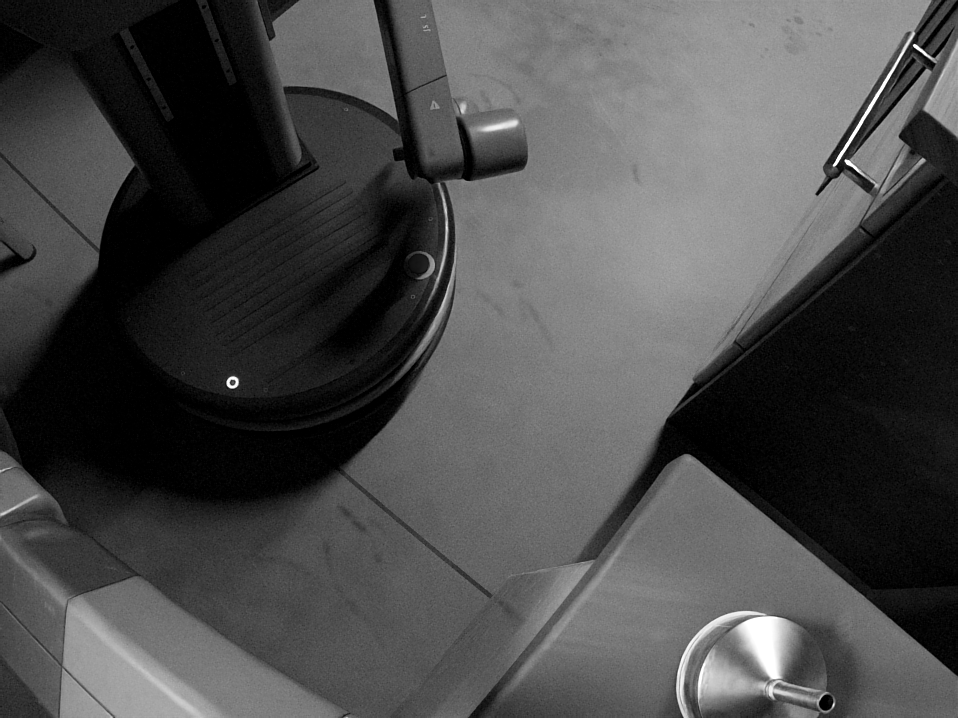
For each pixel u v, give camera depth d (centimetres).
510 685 37.2
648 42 158.5
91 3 46.7
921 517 92.6
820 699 28.8
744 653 34.0
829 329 78.1
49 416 132.4
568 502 129.1
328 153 118.7
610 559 39.1
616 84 154.7
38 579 28.4
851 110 154.9
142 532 126.6
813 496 113.4
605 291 140.5
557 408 133.9
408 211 115.7
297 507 128.4
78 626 26.2
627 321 138.8
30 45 159.0
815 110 154.4
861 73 158.5
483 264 141.8
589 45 157.8
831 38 161.4
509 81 154.4
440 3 160.9
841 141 74.9
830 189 114.4
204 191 106.0
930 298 62.2
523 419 133.3
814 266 78.3
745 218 145.7
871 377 78.7
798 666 33.5
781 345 87.8
